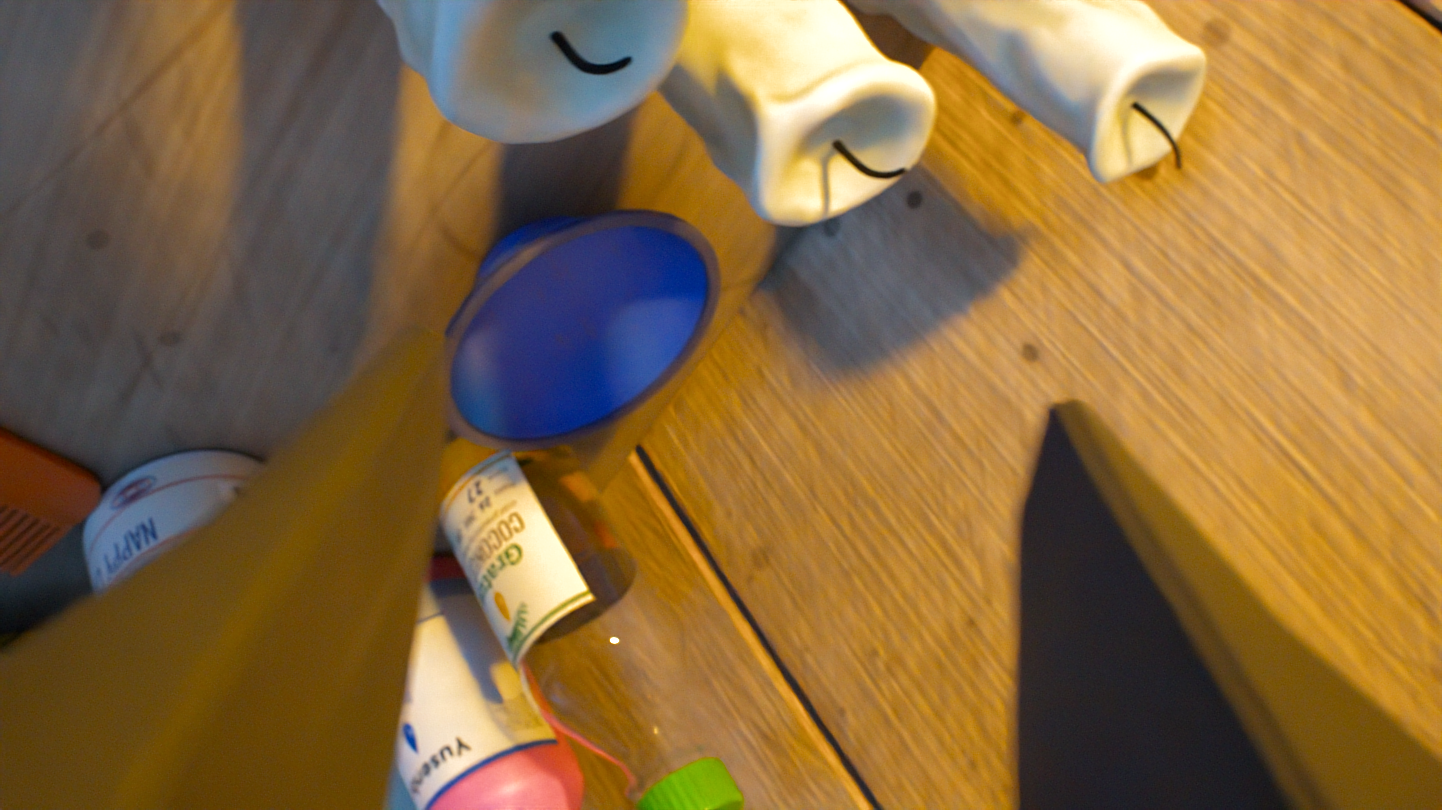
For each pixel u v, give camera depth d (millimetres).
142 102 263
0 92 240
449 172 334
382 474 68
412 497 76
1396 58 309
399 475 72
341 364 367
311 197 313
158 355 322
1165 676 62
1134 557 67
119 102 260
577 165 360
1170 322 353
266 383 354
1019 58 305
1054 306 381
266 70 277
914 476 413
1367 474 308
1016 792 81
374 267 345
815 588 439
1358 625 306
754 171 234
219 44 264
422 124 316
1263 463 330
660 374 406
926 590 406
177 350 325
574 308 388
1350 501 311
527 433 392
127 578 52
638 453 517
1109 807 66
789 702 443
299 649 56
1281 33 333
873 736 415
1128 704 66
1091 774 69
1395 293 306
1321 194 323
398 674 77
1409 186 305
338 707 64
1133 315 362
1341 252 318
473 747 414
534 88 191
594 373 407
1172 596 62
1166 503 71
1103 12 291
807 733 435
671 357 404
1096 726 70
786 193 241
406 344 78
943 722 396
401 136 315
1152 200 360
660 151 375
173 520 335
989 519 391
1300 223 327
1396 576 300
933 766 397
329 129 300
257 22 266
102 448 334
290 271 328
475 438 373
